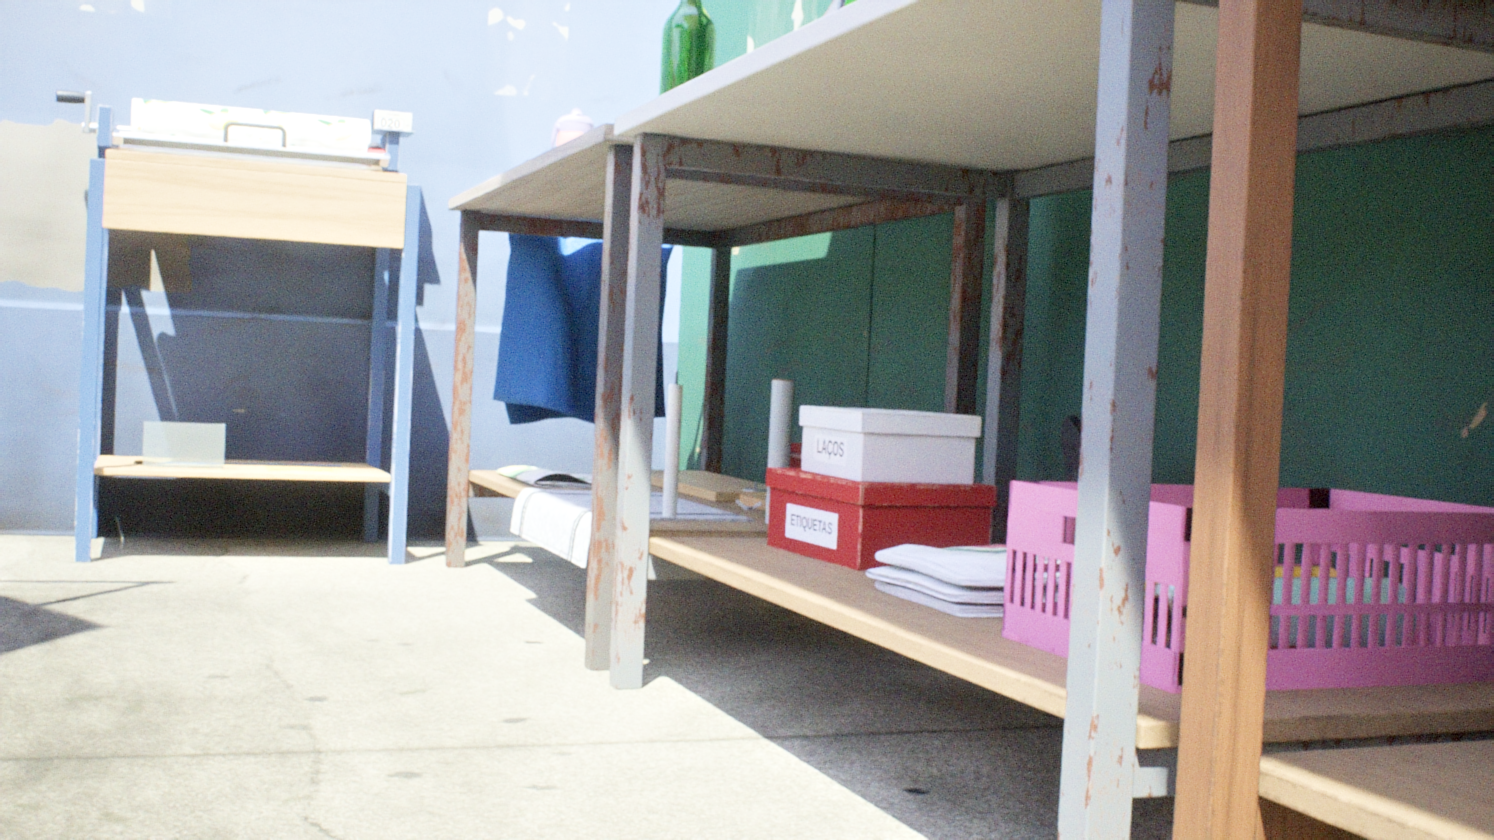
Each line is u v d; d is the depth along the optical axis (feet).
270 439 11.961
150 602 8.697
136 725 5.836
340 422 12.135
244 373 11.876
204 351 11.770
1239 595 3.122
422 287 12.332
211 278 11.791
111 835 4.494
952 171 7.460
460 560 10.846
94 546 10.994
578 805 5.090
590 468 12.831
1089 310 3.592
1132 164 3.493
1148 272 3.518
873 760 5.897
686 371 12.819
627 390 6.972
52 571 9.673
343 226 10.607
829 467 6.607
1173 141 6.440
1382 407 5.603
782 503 6.858
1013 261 7.569
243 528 11.919
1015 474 7.620
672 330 13.048
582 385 11.323
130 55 11.526
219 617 8.329
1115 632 3.527
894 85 5.550
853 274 9.873
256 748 5.599
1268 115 3.100
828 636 8.728
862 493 6.191
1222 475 3.126
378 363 12.064
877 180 7.329
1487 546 4.494
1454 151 5.321
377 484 11.500
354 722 6.088
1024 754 6.104
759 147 7.216
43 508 11.426
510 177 9.047
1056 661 4.333
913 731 6.433
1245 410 3.108
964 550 5.709
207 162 10.289
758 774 5.607
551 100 12.622
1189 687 3.198
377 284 12.037
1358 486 5.702
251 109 11.466
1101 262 3.553
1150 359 3.529
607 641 7.399
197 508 11.797
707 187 8.856
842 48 4.974
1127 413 3.514
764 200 9.368
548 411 11.573
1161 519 4.012
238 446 11.883
